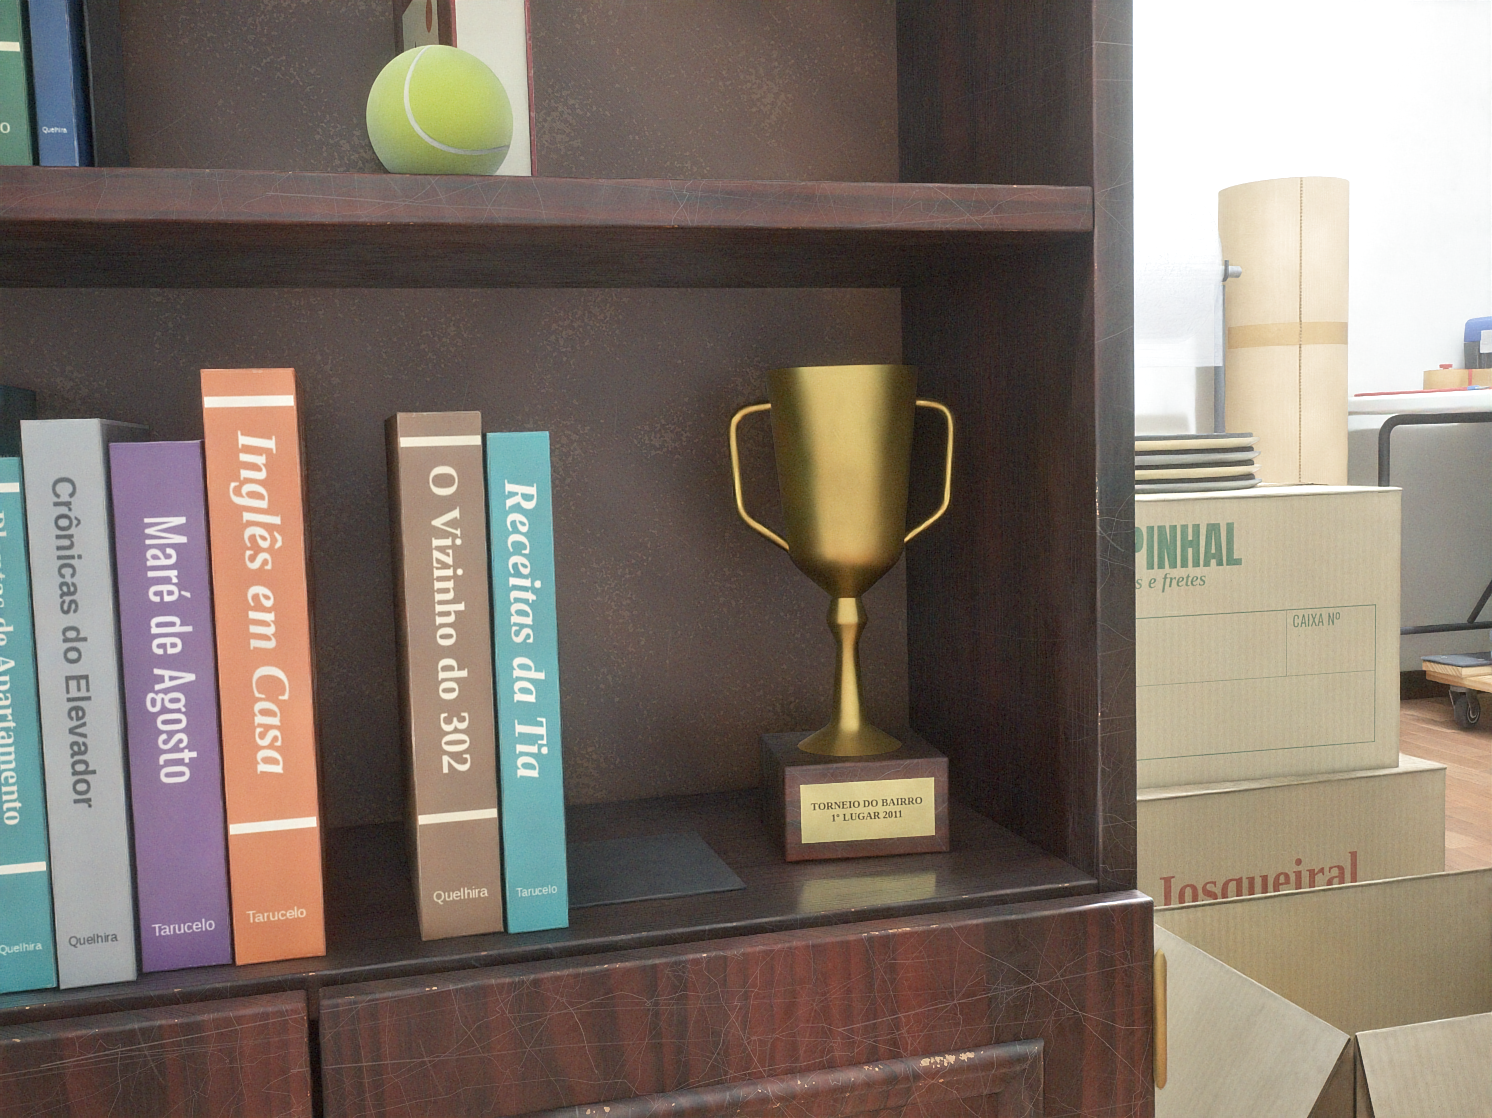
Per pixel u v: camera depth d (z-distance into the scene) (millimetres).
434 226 627
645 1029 656
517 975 641
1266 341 3148
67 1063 593
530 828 673
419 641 657
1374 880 1409
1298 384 3135
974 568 859
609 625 913
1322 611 1388
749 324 922
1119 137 705
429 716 661
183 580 629
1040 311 763
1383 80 3473
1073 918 709
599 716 916
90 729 617
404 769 779
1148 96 3317
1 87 590
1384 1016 1340
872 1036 686
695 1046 663
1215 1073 1096
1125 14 701
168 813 635
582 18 881
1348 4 3433
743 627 936
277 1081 616
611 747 919
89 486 609
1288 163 3424
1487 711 3440
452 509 657
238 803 638
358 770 880
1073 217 702
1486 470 3634
